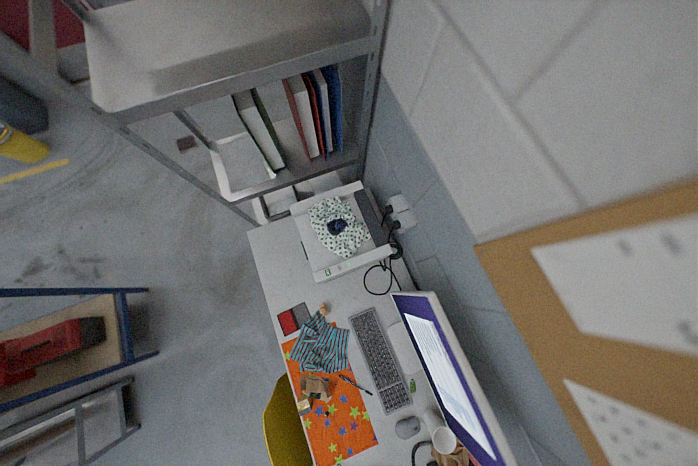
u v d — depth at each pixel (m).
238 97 0.579
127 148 1.898
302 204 0.747
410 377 0.791
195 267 1.635
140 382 1.444
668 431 0.233
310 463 0.817
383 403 0.755
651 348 0.221
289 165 0.876
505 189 0.331
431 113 0.429
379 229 0.724
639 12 0.164
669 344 0.207
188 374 1.455
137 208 1.756
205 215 1.740
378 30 0.445
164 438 1.366
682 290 0.186
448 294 0.652
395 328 0.822
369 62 0.504
